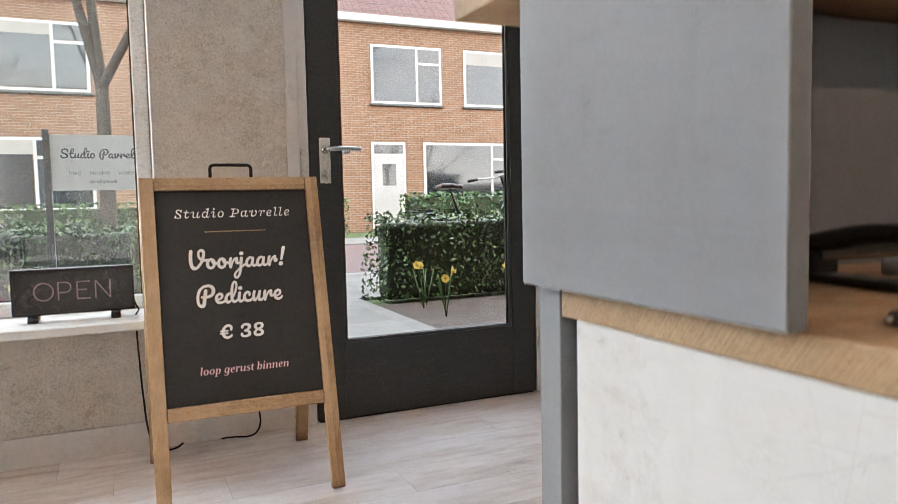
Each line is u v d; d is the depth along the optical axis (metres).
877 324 0.475
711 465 0.540
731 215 0.479
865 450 0.426
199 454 2.466
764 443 0.493
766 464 0.493
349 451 2.465
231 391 2.081
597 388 0.666
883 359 0.407
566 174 0.653
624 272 0.584
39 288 2.325
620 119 0.579
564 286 0.665
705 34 0.492
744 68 0.463
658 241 0.545
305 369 2.176
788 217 0.439
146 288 2.037
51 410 2.402
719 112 0.484
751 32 0.457
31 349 2.368
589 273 0.628
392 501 2.049
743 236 0.470
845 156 0.861
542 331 0.740
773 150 0.446
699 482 0.552
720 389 0.528
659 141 0.539
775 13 0.440
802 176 0.441
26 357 2.363
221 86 2.564
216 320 2.101
